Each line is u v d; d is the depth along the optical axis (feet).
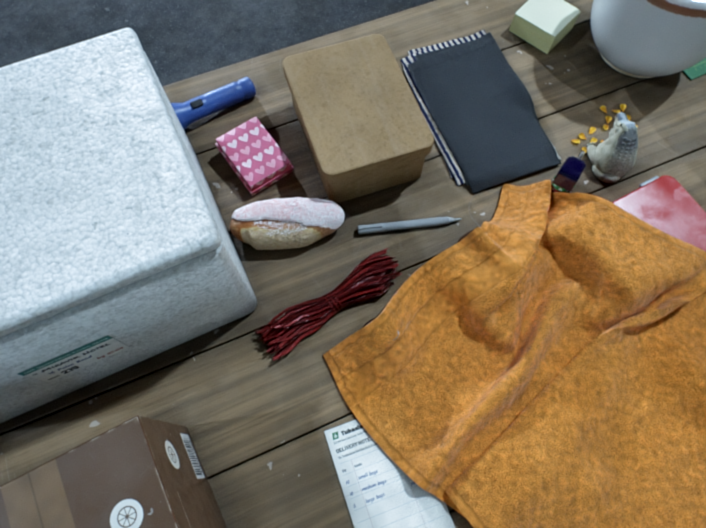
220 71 2.591
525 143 2.397
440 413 1.949
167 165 1.534
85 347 1.665
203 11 6.181
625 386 1.997
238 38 6.025
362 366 1.956
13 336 1.417
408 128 2.116
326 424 1.967
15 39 5.966
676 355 2.027
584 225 2.046
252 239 2.111
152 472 1.426
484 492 1.788
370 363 1.945
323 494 1.852
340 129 2.109
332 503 1.841
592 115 2.522
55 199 1.484
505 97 2.494
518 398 1.956
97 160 1.537
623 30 2.325
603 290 2.023
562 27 2.578
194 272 1.553
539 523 1.771
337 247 2.228
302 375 2.014
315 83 2.199
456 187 2.353
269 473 1.876
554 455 1.820
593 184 2.370
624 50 2.388
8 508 1.384
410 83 2.564
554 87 2.585
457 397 1.952
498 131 2.422
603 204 2.088
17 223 1.453
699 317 2.116
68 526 1.371
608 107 2.542
